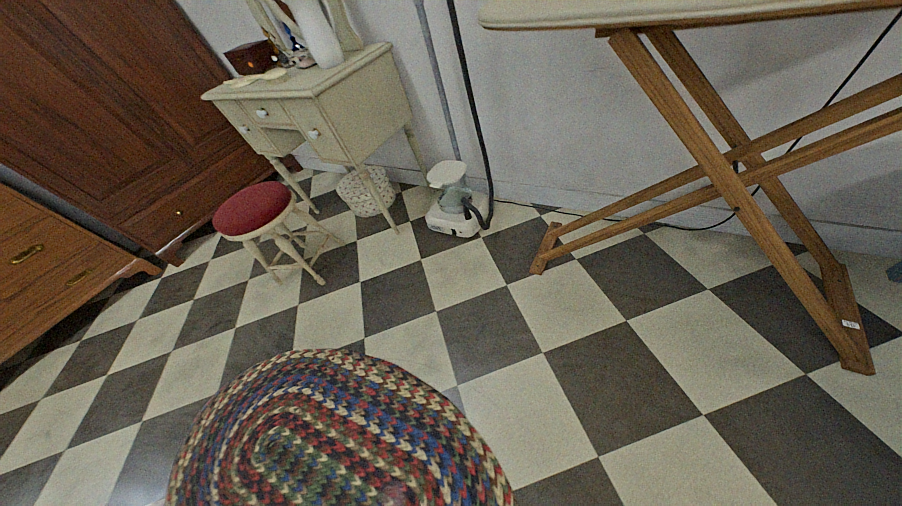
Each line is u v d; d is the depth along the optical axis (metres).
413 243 1.405
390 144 1.572
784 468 0.655
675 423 0.748
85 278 1.473
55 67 1.199
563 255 1.168
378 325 1.140
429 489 0.765
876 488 0.608
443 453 0.811
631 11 0.430
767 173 0.592
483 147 1.157
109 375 1.272
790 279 0.662
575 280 1.083
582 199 1.257
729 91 0.776
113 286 1.722
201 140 1.663
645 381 0.823
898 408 0.679
